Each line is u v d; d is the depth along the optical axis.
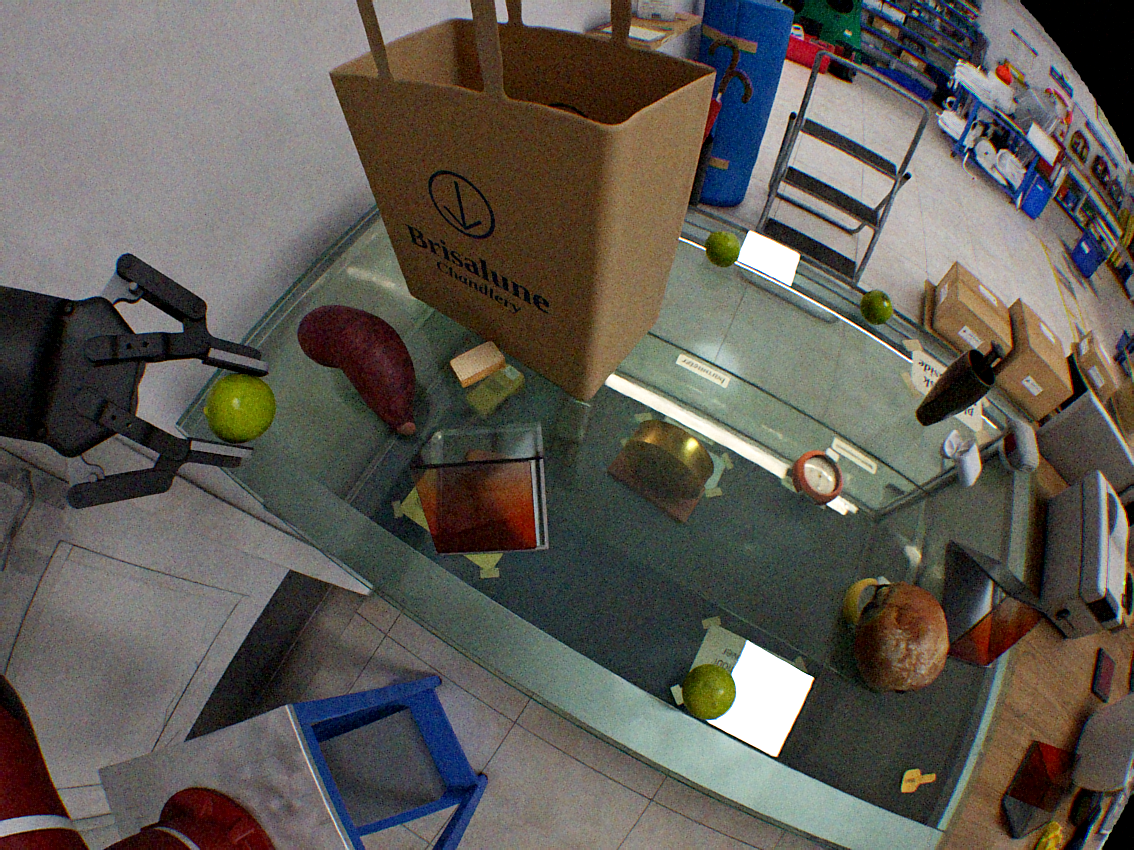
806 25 2.391
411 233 0.385
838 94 2.399
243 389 0.233
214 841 0.367
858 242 1.695
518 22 0.255
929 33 1.994
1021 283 1.563
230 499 0.672
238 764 0.449
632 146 0.200
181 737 0.933
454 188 0.293
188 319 0.209
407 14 0.432
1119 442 0.211
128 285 0.183
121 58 0.207
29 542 0.437
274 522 0.801
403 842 1.059
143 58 0.227
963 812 0.243
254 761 0.450
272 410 0.252
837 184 1.874
